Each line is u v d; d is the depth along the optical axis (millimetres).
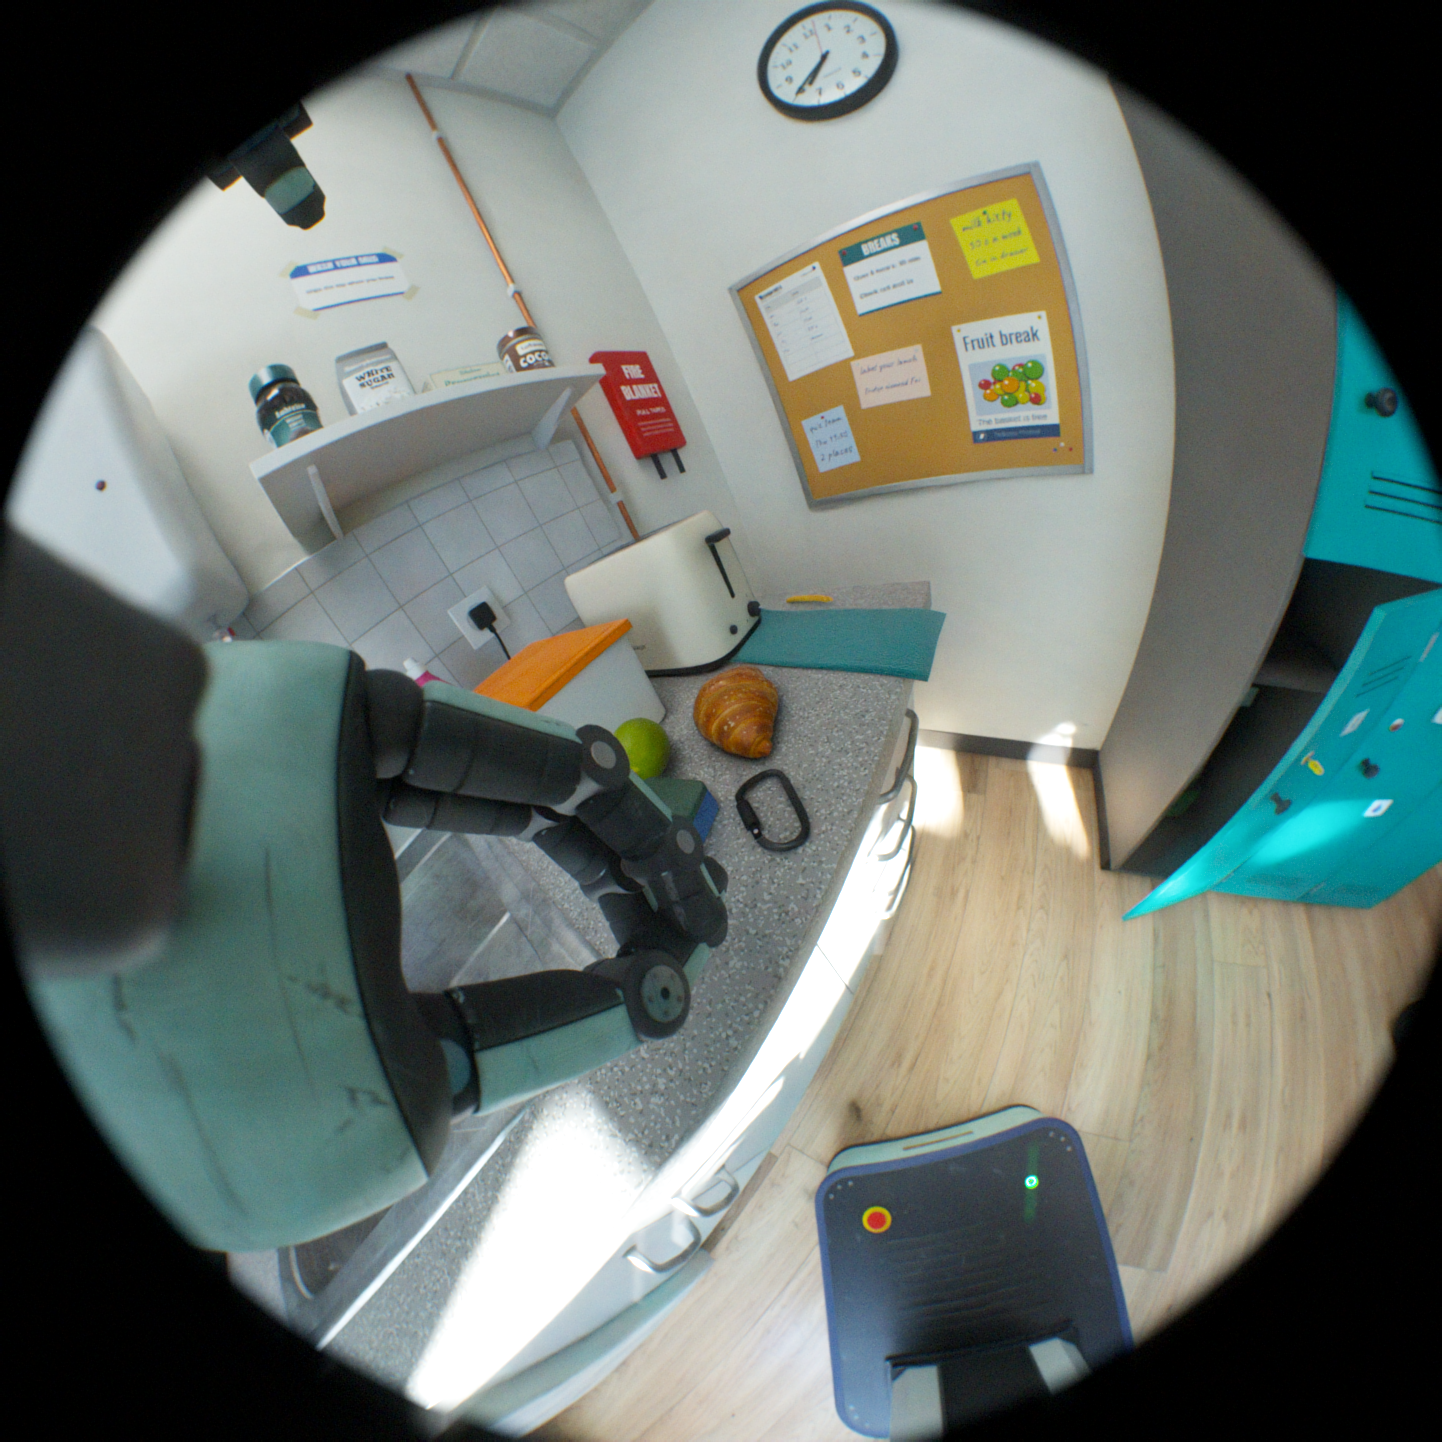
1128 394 292
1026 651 817
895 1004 692
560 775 88
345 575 331
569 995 65
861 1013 708
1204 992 287
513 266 344
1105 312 214
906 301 405
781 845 222
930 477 669
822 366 598
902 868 529
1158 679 489
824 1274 172
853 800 236
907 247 313
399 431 257
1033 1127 251
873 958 809
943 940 763
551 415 460
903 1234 196
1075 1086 343
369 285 185
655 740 310
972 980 651
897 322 448
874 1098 531
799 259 416
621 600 434
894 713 284
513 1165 97
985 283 301
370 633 376
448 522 438
